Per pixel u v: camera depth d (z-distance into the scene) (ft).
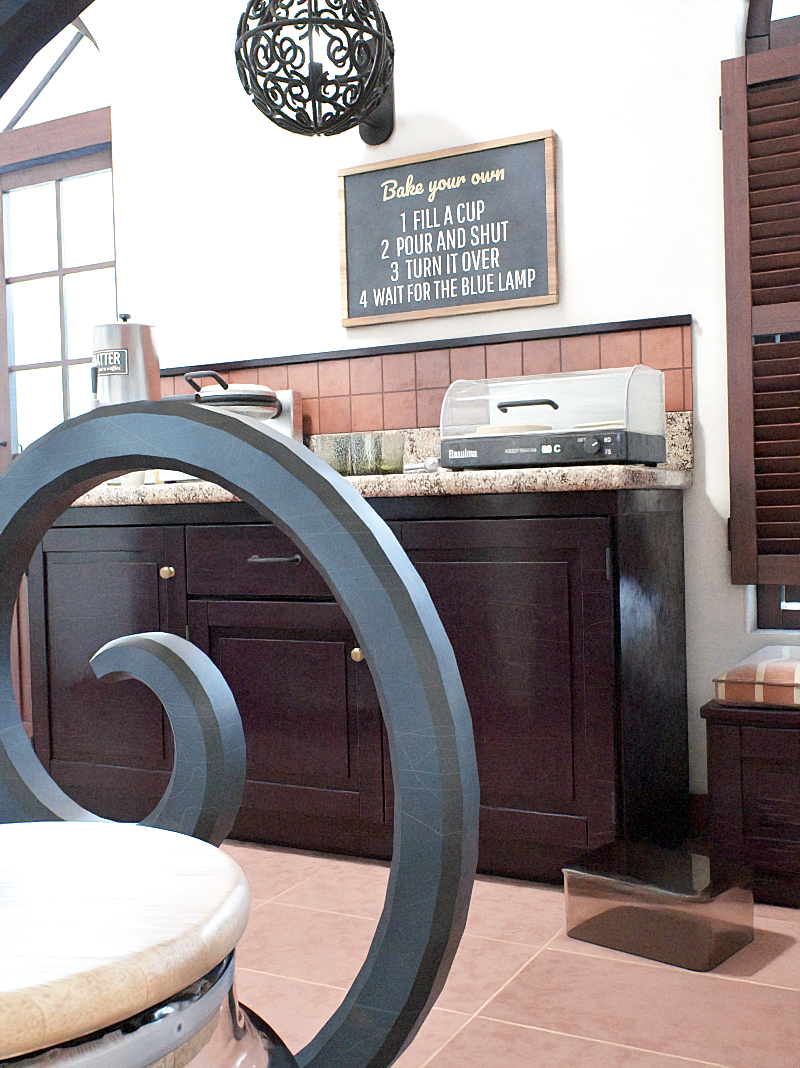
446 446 8.507
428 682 0.882
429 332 10.209
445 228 10.047
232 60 11.114
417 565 8.304
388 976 0.904
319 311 10.742
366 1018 0.915
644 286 9.283
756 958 6.701
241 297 11.156
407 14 10.208
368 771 8.540
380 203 10.343
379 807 8.506
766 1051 5.575
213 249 11.295
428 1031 5.886
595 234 9.461
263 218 11.004
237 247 11.159
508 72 9.775
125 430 1.012
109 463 1.028
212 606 9.174
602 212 9.427
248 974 6.673
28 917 0.563
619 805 7.716
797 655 8.220
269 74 9.901
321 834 9.005
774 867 7.477
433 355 10.158
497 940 7.088
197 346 11.426
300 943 7.128
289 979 6.586
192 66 11.342
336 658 8.655
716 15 8.945
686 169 9.093
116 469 1.031
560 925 7.310
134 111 11.706
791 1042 5.660
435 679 0.884
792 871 7.426
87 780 9.868
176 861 0.646
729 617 9.050
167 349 11.606
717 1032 5.787
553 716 7.848
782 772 7.458
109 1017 0.492
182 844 0.679
